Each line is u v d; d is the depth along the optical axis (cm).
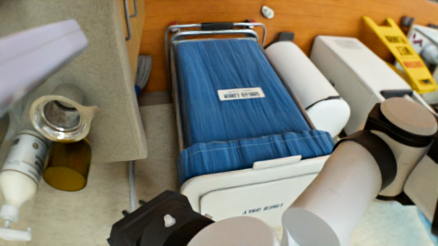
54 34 9.0
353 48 124.7
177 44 106.2
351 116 113.0
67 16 25.3
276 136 62.6
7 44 5.9
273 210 71.3
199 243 15.5
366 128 26.4
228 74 89.1
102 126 39.2
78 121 32.8
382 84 100.0
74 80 31.8
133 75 62.4
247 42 109.3
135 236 24.8
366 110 101.9
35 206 87.0
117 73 32.9
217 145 59.3
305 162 57.0
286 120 72.8
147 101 139.1
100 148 42.8
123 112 38.1
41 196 90.8
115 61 31.5
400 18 134.9
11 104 6.8
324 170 23.9
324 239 18.9
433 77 118.0
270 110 75.6
